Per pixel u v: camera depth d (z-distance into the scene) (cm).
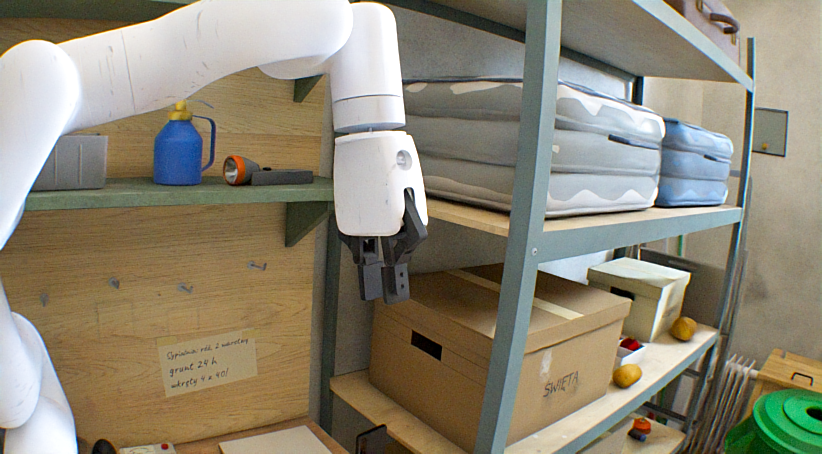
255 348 101.0
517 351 72.7
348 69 51.2
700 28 110.9
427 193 98.9
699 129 122.4
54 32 67.2
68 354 77.3
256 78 91.3
